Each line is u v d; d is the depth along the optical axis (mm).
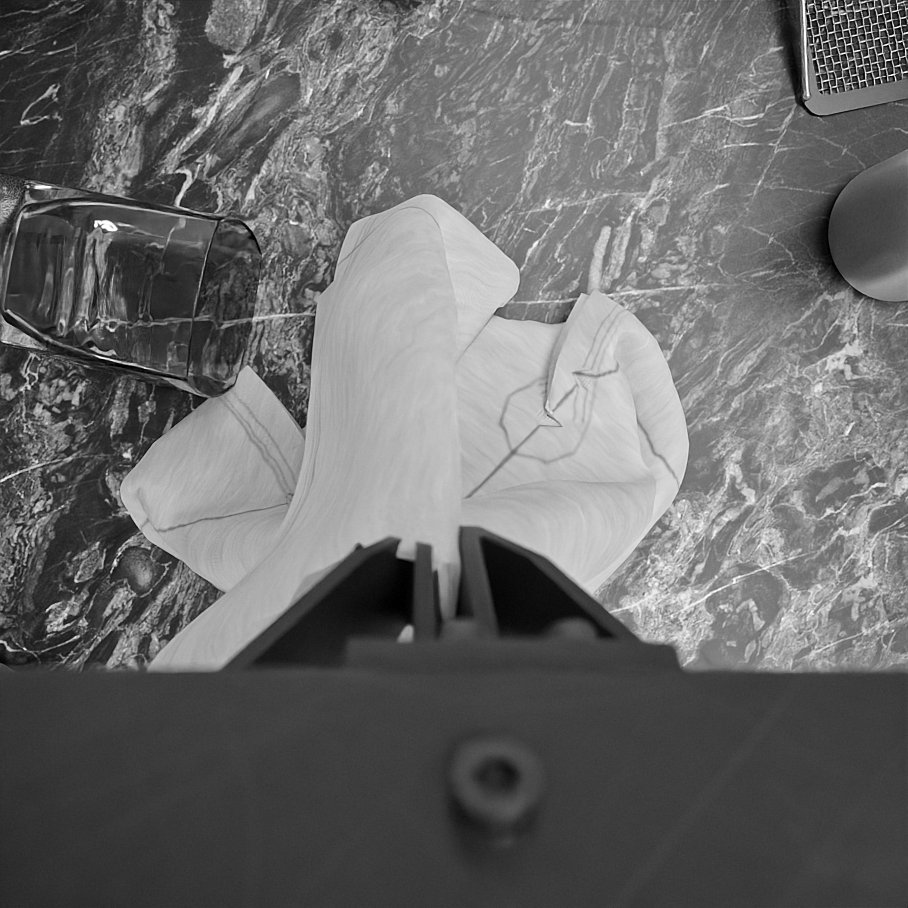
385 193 379
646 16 381
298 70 373
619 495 287
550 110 381
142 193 373
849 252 370
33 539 381
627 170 385
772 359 396
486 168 381
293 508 250
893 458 403
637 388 378
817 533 404
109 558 384
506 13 377
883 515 405
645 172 386
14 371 375
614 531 244
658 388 375
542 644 56
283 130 374
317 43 373
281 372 382
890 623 409
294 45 372
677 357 393
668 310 391
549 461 365
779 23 385
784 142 389
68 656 386
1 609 382
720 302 392
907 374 401
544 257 386
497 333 371
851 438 401
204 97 371
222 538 321
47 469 379
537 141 382
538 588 106
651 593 401
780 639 406
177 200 374
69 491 380
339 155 377
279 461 360
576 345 358
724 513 400
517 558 108
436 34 375
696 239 389
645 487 351
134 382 378
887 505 405
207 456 371
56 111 368
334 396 241
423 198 341
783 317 395
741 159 388
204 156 373
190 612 388
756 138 388
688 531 400
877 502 404
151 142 371
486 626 84
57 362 376
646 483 358
